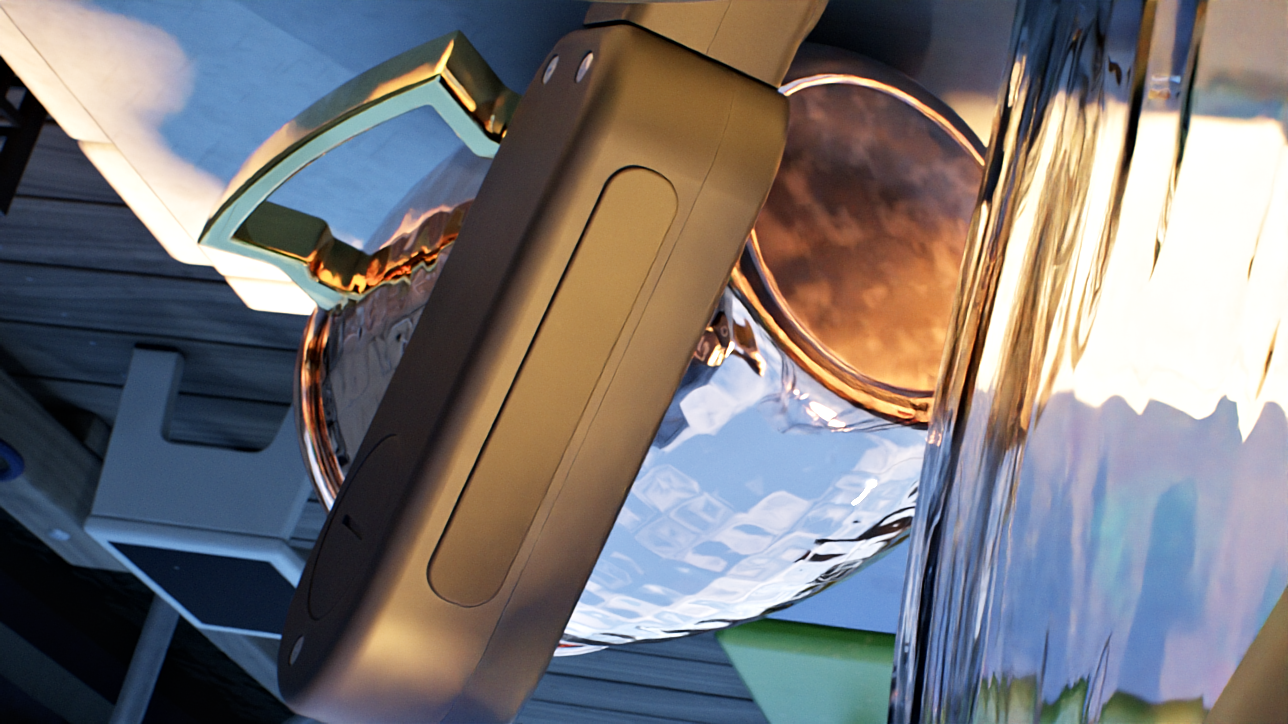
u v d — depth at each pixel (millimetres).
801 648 1025
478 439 285
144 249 2394
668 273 289
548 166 288
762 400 327
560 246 284
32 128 1933
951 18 357
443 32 390
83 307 2562
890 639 1016
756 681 1075
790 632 1026
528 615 291
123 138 447
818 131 341
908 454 337
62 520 2848
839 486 337
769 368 325
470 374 285
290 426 2548
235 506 2518
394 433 302
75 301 2551
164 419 2584
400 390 308
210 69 416
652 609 362
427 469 285
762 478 334
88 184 2280
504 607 290
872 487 340
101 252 2421
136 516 2535
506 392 285
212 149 444
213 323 2532
